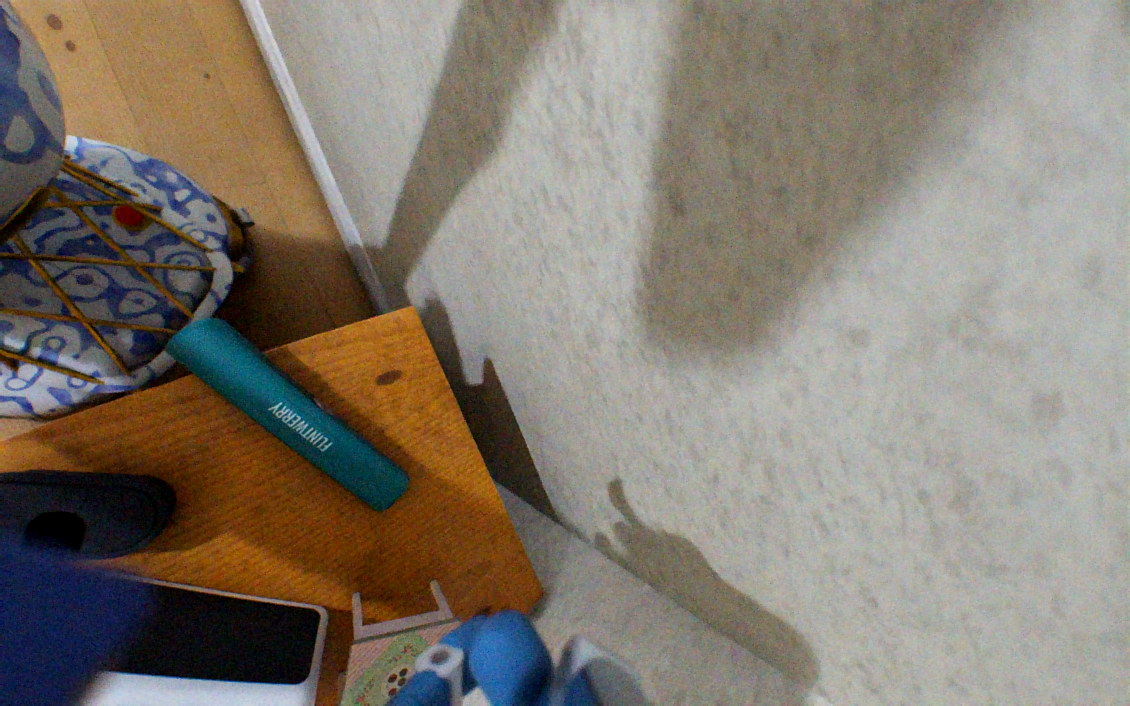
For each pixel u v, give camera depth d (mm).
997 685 128
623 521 334
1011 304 91
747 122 125
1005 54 74
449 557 300
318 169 781
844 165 108
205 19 728
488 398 510
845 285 122
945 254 98
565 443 365
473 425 651
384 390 275
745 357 166
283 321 812
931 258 101
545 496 489
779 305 144
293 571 234
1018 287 89
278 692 176
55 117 217
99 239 477
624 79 155
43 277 416
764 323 152
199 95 724
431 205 388
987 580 120
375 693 206
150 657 156
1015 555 110
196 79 721
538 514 536
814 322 135
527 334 332
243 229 670
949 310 103
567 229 228
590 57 163
